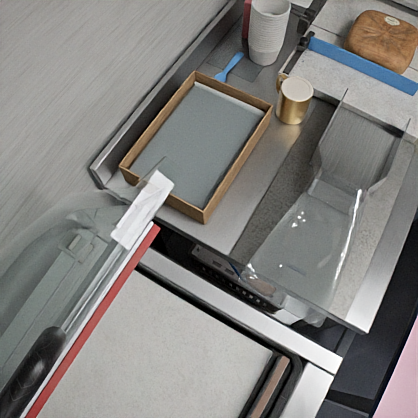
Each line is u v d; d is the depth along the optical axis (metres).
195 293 0.704
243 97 0.912
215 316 0.780
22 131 0.605
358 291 0.779
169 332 0.730
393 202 0.851
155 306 0.751
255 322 0.681
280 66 1.025
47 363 0.180
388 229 0.833
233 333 0.729
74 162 0.789
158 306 0.751
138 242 0.301
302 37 0.974
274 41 0.932
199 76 0.933
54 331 0.202
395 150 0.838
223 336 0.727
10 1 0.461
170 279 0.715
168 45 0.896
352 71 0.975
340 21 1.054
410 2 1.116
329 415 1.459
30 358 0.177
